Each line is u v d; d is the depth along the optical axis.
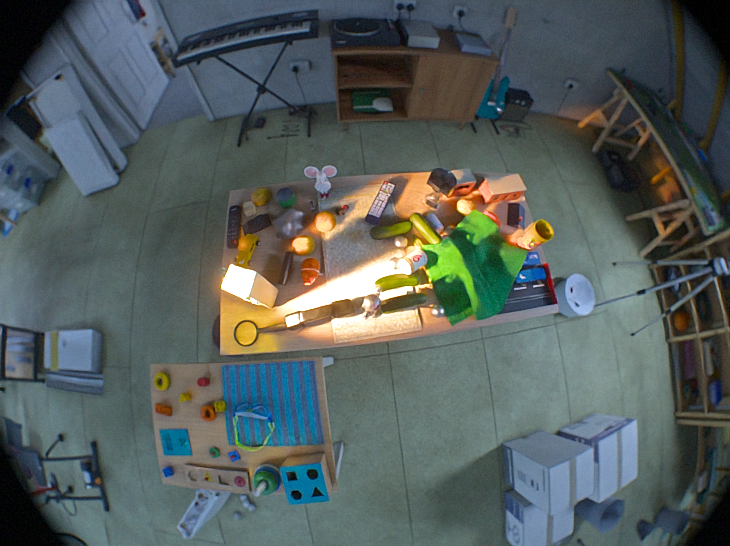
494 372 1.485
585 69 1.665
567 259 1.754
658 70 1.399
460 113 1.846
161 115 1.995
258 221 0.843
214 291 1.524
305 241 0.827
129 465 1.113
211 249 1.604
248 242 0.816
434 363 1.485
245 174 1.793
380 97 1.906
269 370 0.953
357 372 1.445
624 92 1.522
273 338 0.766
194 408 0.881
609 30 1.209
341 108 1.865
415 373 1.462
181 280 1.527
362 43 1.263
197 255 1.585
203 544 1.014
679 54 0.985
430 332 0.802
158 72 1.930
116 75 1.353
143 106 1.828
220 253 1.600
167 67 2.084
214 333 1.191
